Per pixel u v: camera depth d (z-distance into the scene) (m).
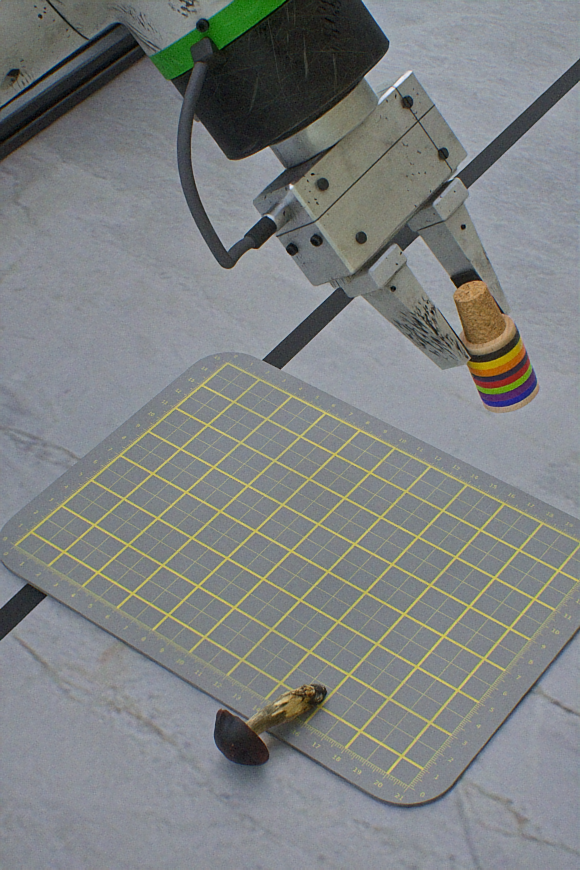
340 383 1.026
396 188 0.835
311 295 1.087
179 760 0.827
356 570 0.912
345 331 1.061
